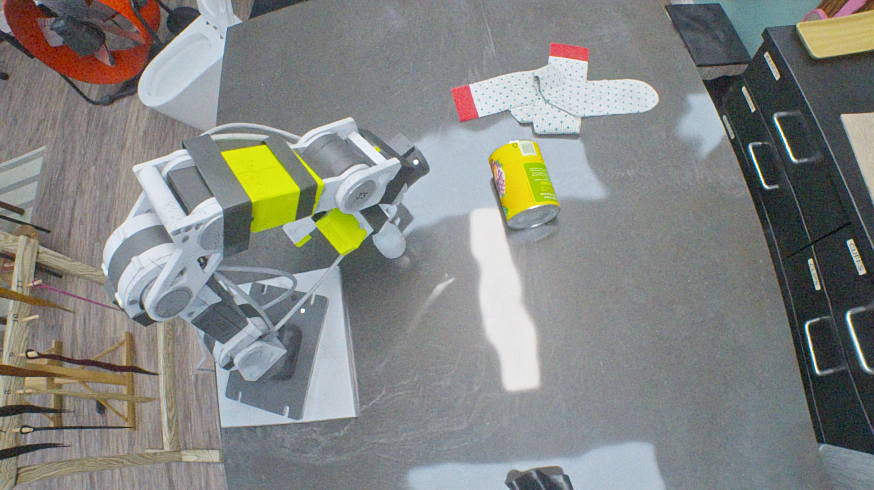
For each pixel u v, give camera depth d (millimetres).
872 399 584
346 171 428
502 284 653
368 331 662
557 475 530
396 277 679
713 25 1267
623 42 744
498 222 681
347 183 425
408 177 485
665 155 672
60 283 1811
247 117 812
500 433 594
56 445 886
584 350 609
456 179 711
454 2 822
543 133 704
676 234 634
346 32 837
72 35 1587
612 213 659
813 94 632
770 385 545
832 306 654
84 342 1695
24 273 934
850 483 1003
